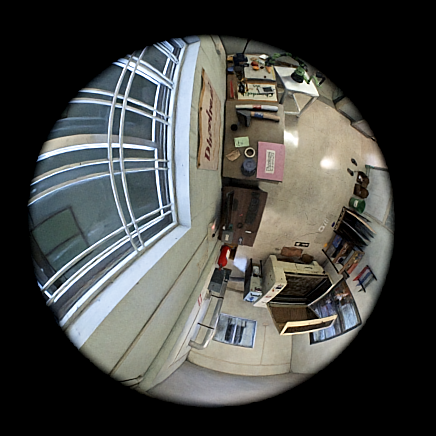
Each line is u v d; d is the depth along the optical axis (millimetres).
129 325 167
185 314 599
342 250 917
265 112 545
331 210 1172
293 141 1039
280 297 1689
